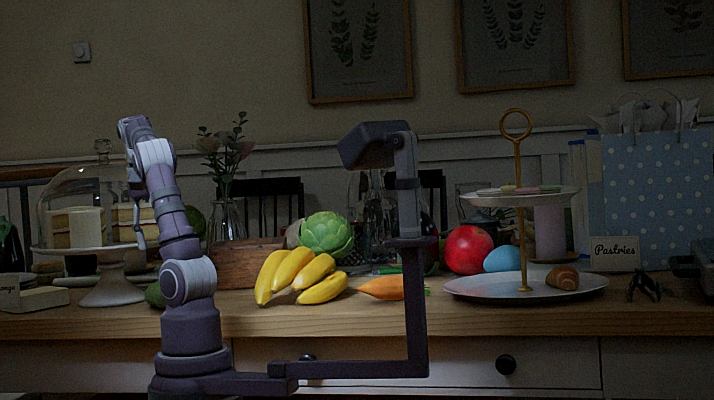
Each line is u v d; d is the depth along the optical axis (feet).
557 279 5.203
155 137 4.879
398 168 4.144
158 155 4.647
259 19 13.656
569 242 6.844
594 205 5.956
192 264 4.493
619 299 4.894
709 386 4.656
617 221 5.699
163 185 4.608
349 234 6.010
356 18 13.238
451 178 13.042
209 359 4.437
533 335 4.708
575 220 6.474
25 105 14.757
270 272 5.353
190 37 13.958
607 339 4.770
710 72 12.017
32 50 14.665
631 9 12.265
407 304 4.161
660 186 5.706
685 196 5.718
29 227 13.217
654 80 12.276
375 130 4.160
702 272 4.671
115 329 5.325
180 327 4.441
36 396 8.066
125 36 14.235
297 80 13.560
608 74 12.422
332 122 13.460
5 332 5.514
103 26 14.321
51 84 14.615
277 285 5.223
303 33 13.493
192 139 14.051
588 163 5.980
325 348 5.167
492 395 4.945
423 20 13.024
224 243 6.230
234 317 5.129
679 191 5.714
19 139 14.822
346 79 13.331
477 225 6.567
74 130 14.560
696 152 5.711
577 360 4.812
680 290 5.050
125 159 14.304
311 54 13.445
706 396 4.663
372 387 5.117
